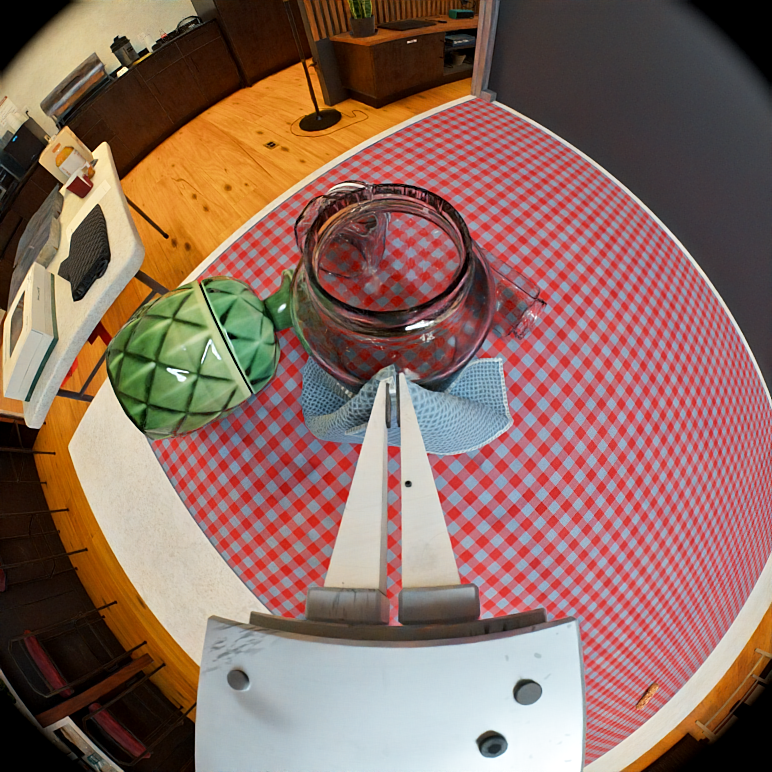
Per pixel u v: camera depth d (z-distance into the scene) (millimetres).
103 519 381
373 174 462
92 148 1137
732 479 297
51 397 442
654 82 178
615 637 277
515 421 367
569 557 323
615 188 431
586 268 400
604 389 363
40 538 890
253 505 371
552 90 372
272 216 460
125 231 463
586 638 286
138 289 1317
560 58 284
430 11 992
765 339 281
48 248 470
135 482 390
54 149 358
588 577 312
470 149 463
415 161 463
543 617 60
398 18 988
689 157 242
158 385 240
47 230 459
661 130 253
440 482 361
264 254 444
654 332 371
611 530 323
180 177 1492
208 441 393
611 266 398
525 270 405
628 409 354
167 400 248
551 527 335
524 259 409
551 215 423
